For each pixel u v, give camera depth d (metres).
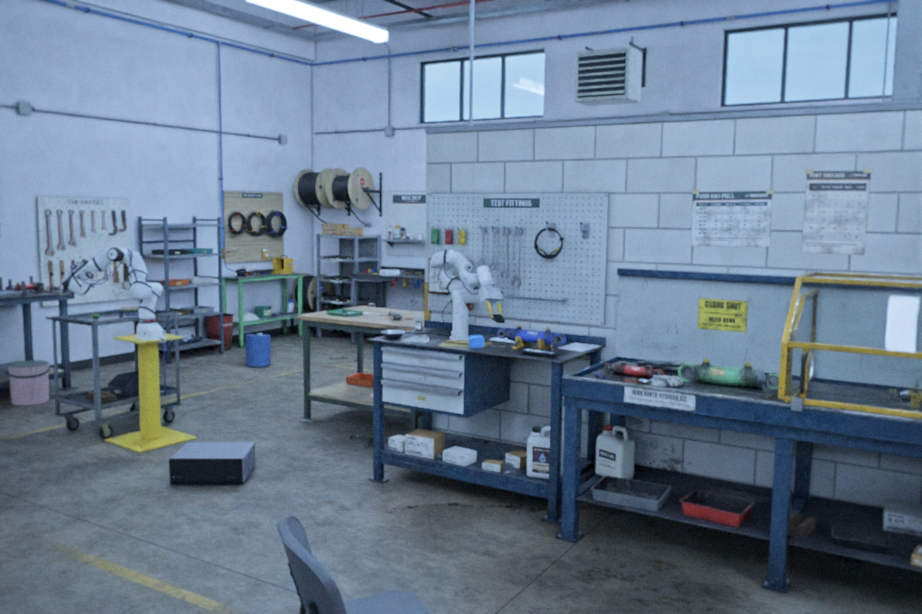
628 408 3.888
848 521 3.828
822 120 4.076
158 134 8.977
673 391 3.742
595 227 4.736
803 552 4.009
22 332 7.798
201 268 9.629
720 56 8.223
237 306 10.165
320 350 9.683
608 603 3.455
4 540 4.029
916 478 4.001
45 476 5.000
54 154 7.952
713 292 4.356
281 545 4.012
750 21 8.043
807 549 4.046
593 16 8.882
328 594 2.029
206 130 9.517
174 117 9.145
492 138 5.063
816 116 4.092
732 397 3.604
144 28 8.730
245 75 10.014
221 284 9.264
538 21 9.226
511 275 5.055
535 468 4.465
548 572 3.747
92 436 5.893
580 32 8.976
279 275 10.265
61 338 7.384
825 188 4.095
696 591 3.576
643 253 4.622
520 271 5.019
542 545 4.053
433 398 4.698
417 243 10.355
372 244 10.716
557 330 4.948
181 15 9.042
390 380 4.844
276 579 3.640
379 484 4.932
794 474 4.300
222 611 3.341
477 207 5.138
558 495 4.365
